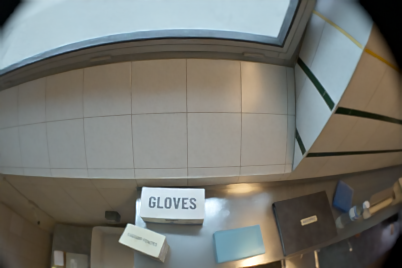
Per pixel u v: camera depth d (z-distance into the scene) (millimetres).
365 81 395
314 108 610
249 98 728
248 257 684
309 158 711
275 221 769
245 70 708
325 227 720
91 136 724
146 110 719
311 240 693
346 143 641
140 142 739
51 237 1846
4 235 1047
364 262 1178
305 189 854
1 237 997
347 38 364
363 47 311
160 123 730
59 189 843
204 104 725
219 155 762
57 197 925
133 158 749
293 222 743
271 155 773
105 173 754
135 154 746
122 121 721
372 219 723
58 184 801
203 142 750
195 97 719
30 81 659
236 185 836
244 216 785
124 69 686
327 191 844
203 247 711
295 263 1133
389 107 463
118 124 722
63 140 720
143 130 731
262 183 840
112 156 743
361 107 481
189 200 746
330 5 386
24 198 979
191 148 752
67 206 1028
